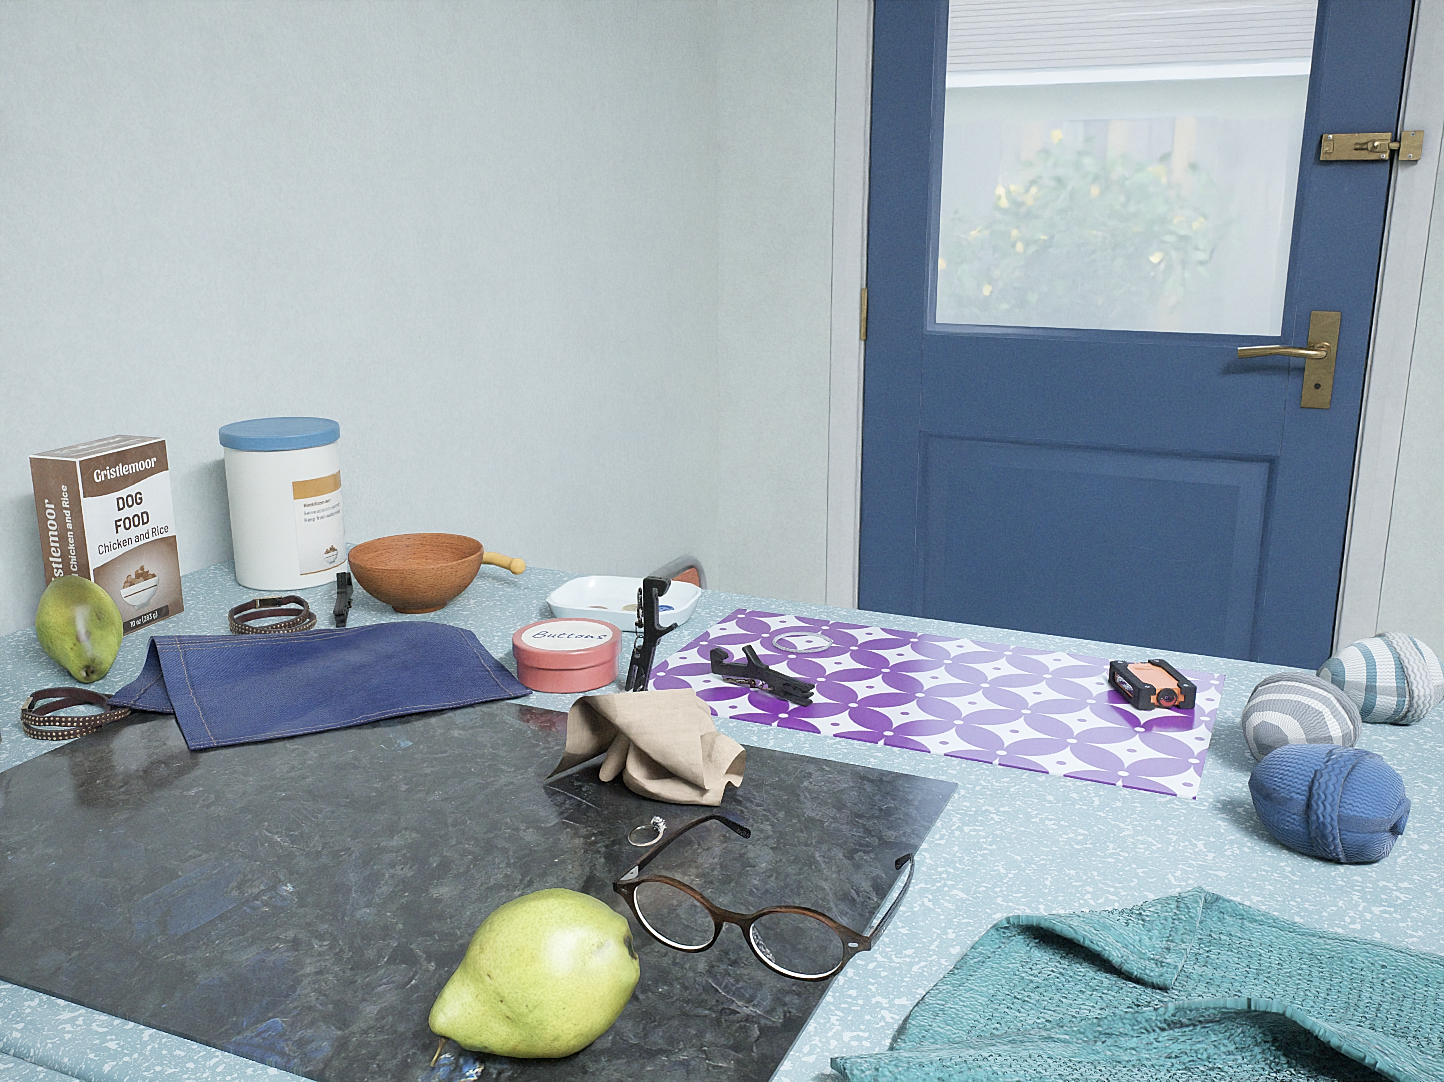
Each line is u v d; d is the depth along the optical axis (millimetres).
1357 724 869
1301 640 2193
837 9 2252
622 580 1242
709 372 2459
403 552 1267
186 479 1345
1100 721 963
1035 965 660
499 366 1831
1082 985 645
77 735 941
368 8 1520
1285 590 2185
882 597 2478
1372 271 2029
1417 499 2063
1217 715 978
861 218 2318
